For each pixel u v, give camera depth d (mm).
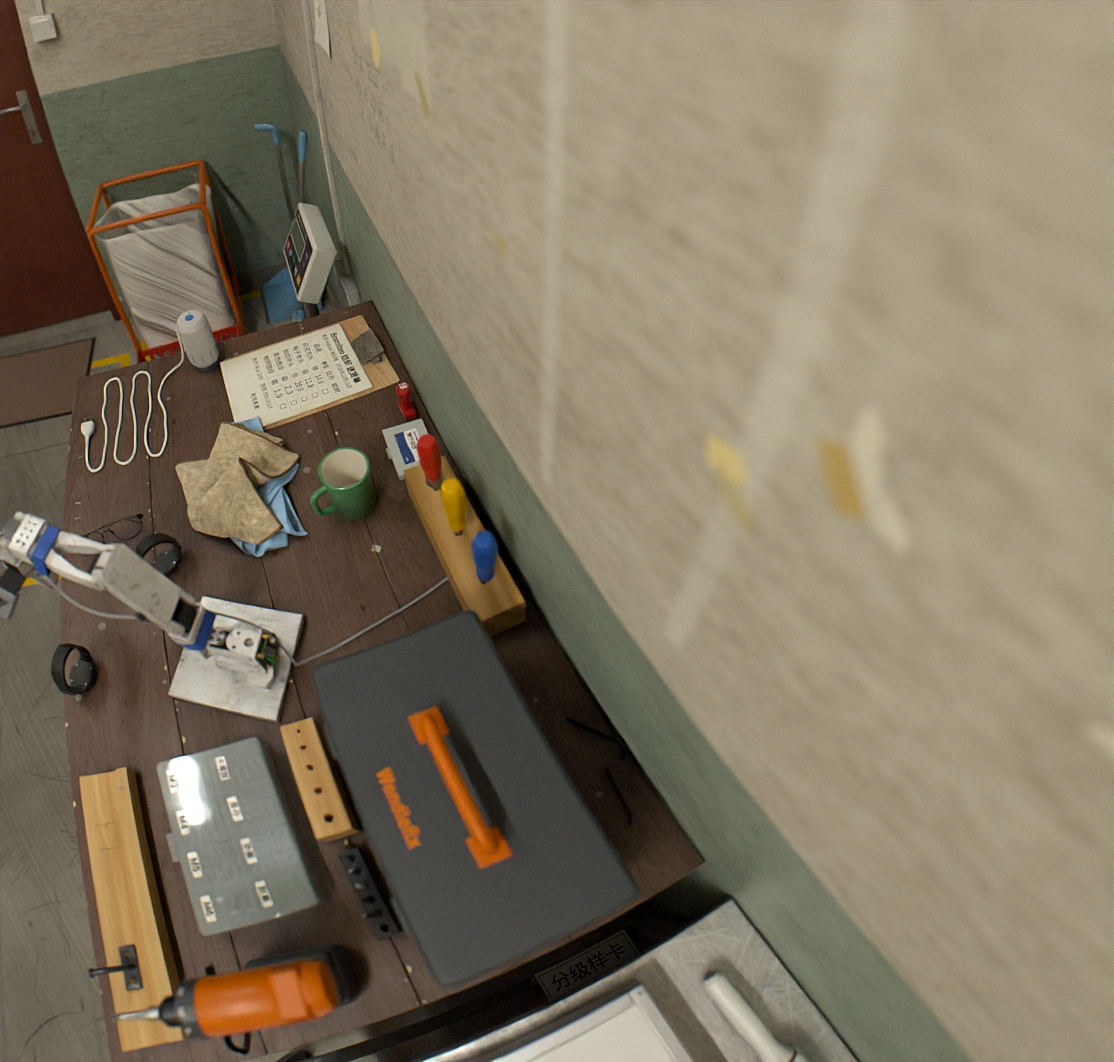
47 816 710
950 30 153
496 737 459
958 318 167
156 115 2122
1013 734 137
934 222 171
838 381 220
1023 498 146
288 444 993
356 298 1579
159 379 1111
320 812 447
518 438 620
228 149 2315
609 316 384
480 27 466
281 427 1026
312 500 817
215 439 990
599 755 547
